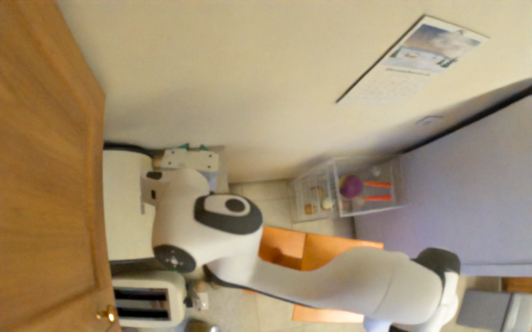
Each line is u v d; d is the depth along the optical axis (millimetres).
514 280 2124
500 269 868
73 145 400
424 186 1366
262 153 1339
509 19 403
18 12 197
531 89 759
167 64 542
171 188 509
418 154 1397
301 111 888
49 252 283
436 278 414
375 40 531
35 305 226
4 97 199
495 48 526
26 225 238
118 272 919
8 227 201
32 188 262
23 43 227
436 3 401
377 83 716
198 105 757
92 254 448
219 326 1001
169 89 645
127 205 887
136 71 542
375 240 1840
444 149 1208
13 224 211
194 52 518
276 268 545
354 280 415
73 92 400
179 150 628
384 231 1737
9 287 180
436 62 606
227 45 513
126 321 771
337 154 1536
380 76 677
